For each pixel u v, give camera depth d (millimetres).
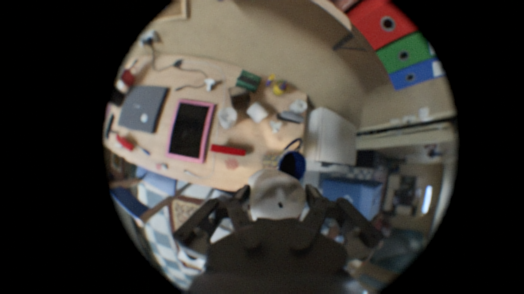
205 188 926
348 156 681
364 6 51
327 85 542
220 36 284
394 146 1216
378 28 66
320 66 422
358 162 1901
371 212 892
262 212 104
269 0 152
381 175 3177
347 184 1180
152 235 421
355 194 1042
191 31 213
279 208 115
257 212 103
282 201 117
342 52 310
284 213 114
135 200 183
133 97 177
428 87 181
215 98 409
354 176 2081
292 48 353
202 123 366
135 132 209
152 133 256
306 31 262
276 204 115
